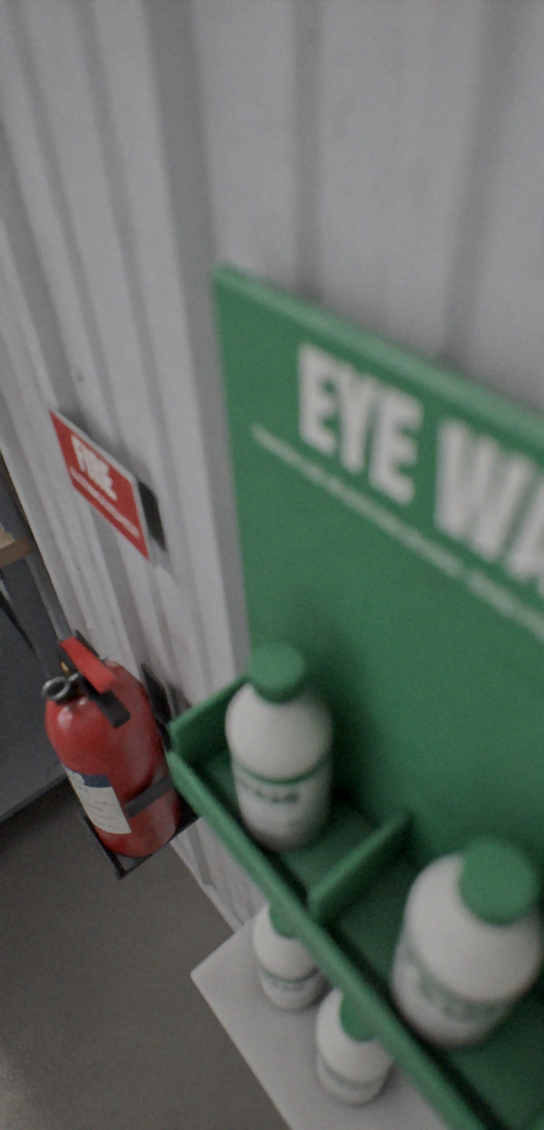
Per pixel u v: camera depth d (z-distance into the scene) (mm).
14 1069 1369
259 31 275
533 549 258
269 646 409
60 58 411
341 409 308
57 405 681
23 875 1636
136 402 572
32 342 644
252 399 364
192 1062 1365
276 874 468
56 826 1718
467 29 212
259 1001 694
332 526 362
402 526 315
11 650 1864
